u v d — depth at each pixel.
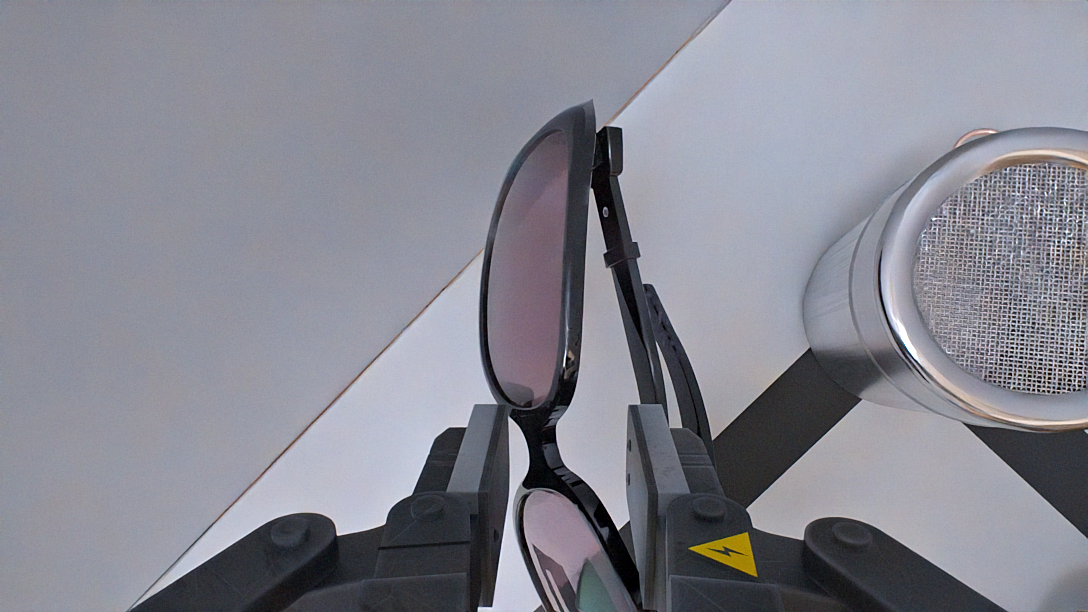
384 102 0.153
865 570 0.086
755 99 0.259
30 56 0.090
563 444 0.262
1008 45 0.244
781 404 0.248
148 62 0.103
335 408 0.280
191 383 0.185
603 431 0.260
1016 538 0.231
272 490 0.283
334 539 0.094
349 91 0.142
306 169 0.151
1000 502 0.233
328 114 0.142
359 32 0.131
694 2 0.241
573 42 0.198
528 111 0.210
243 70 0.117
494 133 0.204
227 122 0.123
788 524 0.245
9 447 0.148
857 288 0.173
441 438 0.133
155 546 0.257
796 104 0.256
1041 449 0.232
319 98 0.136
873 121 0.251
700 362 0.255
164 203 0.127
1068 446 0.230
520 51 0.180
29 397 0.141
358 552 0.098
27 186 0.104
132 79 0.103
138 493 0.212
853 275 0.178
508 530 0.263
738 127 0.259
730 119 0.260
